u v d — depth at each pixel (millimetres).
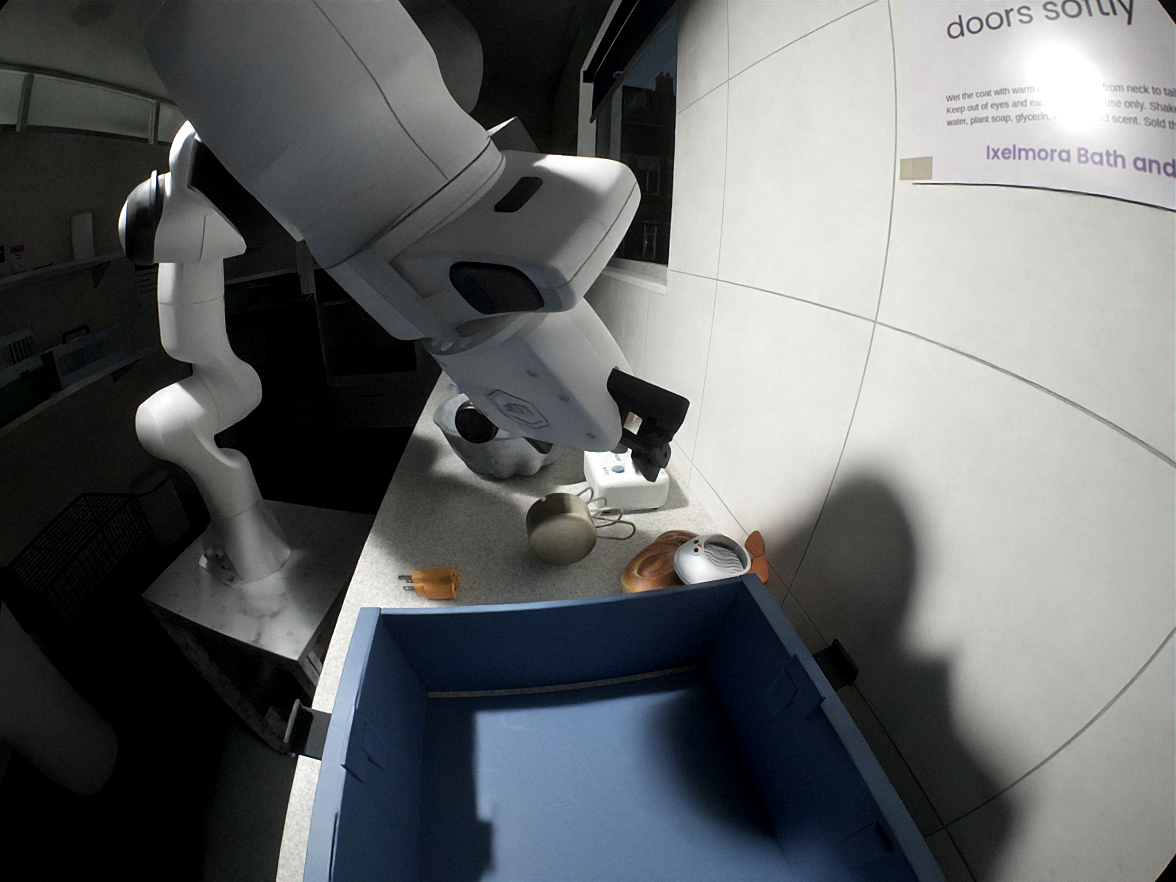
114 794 413
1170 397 63
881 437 286
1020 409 162
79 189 758
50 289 751
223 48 53
